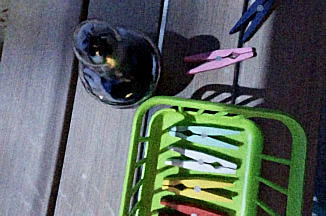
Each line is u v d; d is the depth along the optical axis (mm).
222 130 219
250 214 215
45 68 250
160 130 235
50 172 242
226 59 228
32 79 250
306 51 233
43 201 240
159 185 231
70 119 259
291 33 236
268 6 228
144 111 168
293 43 235
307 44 234
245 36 228
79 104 245
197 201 227
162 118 234
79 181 239
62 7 254
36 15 255
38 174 243
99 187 237
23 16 255
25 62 252
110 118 242
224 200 215
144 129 241
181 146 232
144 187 225
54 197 249
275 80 233
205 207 223
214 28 241
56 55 250
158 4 247
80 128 243
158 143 234
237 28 234
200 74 239
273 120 231
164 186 219
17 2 256
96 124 242
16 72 252
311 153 226
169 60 242
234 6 241
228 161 218
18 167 244
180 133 221
